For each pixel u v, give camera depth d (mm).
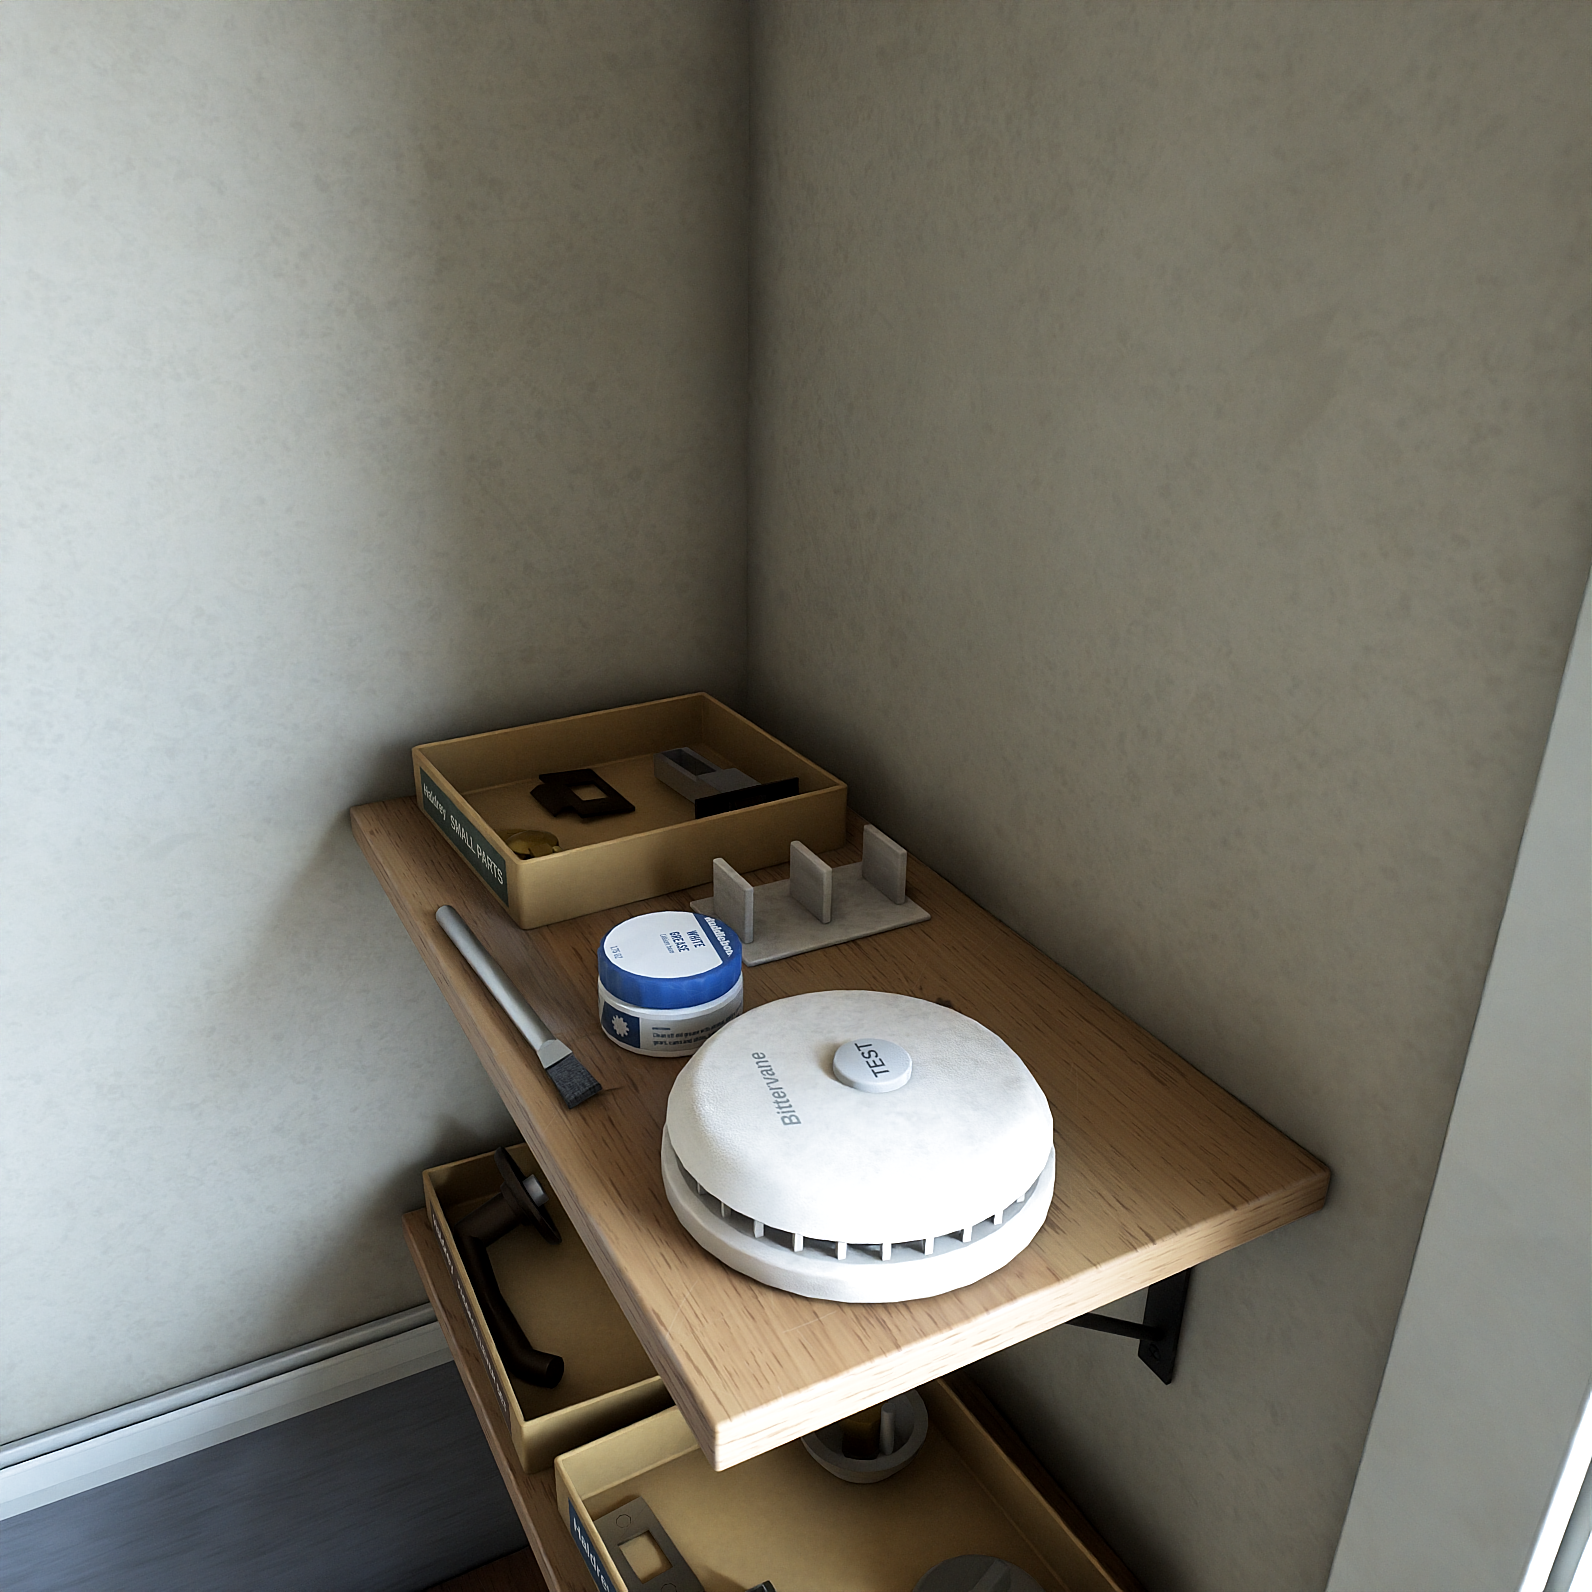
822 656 741
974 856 647
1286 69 417
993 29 530
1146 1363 593
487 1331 717
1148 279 483
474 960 583
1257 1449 544
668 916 564
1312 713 454
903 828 699
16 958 688
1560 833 368
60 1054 717
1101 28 480
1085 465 530
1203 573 486
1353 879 451
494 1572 988
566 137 668
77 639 648
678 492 764
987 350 569
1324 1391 505
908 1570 632
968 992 580
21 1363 770
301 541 680
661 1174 473
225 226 614
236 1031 758
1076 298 517
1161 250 475
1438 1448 444
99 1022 720
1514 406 373
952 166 567
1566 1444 400
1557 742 364
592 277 699
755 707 826
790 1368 398
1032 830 603
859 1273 416
